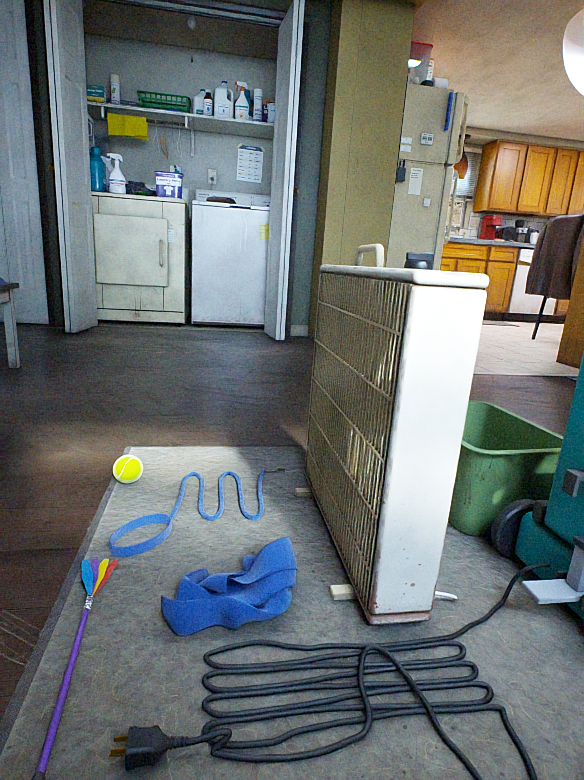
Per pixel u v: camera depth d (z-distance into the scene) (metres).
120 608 0.700
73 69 2.700
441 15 2.993
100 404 1.642
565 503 0.729
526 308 5.641
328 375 0.937
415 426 0.599
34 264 3.079
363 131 2.903
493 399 2.054
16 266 3.065
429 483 0.626
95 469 1.152
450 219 3.360
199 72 3.761
